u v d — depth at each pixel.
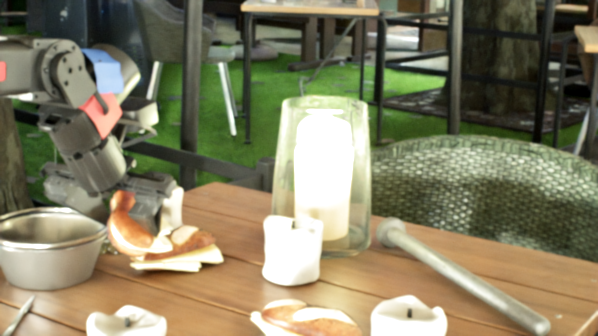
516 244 1.764
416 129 5.498
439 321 0.906
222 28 10.183
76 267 1.128
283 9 4.860
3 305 1.081
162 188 1.015
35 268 1.107
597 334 1.242
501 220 1.780
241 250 1.282
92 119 0.977
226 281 1.173
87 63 0.985
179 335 1.017
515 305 1.065
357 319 1.072
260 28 10.283
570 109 6.147
